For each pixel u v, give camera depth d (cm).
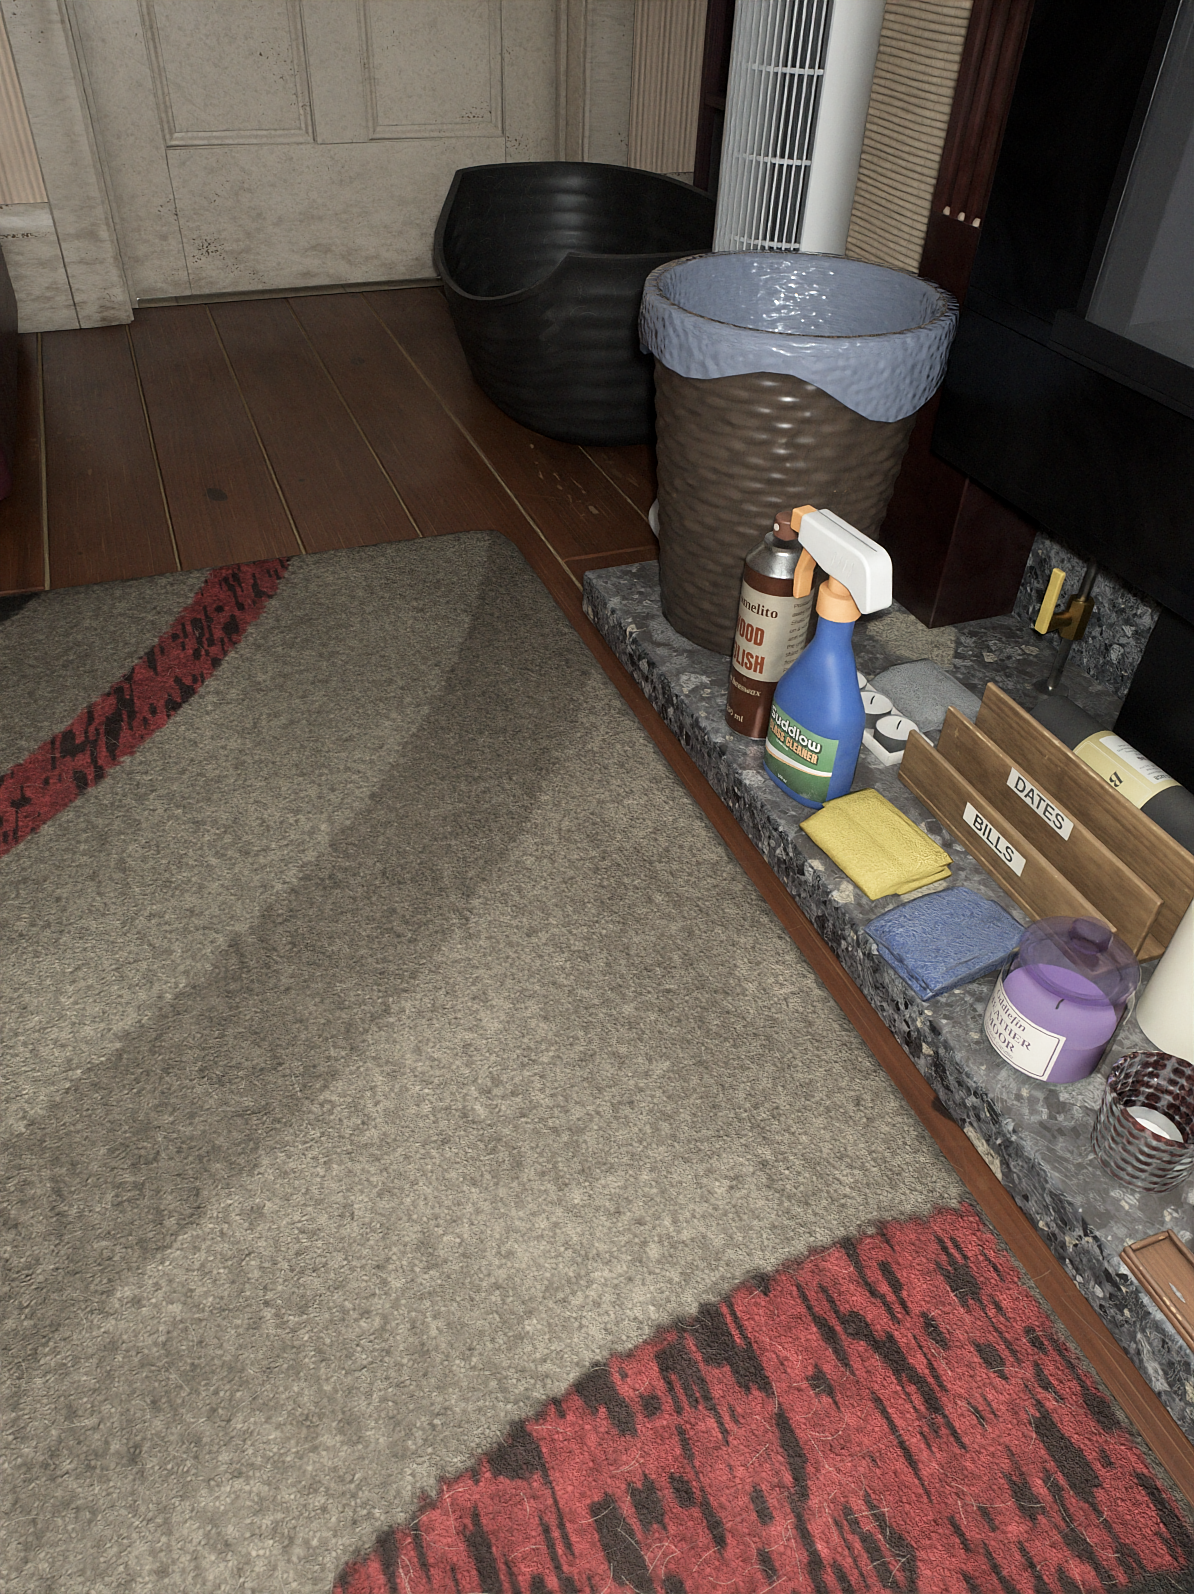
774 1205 68.8
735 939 85.8
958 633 113.1
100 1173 69.1
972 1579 54.0
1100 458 79.4
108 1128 71.5
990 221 84.5
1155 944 79.5
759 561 88.5
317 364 181.9
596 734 105.5
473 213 178.3
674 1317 63.3
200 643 115.6
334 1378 60.2
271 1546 54.1
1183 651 87.1
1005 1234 68.5
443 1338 62.0
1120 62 71.2
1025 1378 61.3
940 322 90.2
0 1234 65.9
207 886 88.5
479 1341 61.9
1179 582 75.2
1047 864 79.4
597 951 84.4
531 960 83.6
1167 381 70.8
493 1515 55.4
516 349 152.0
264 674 111.6
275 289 212.3
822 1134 72.8
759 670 93.3
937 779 89.3
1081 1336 63.8
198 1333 61.8
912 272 129.1
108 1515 54.9
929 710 99.0
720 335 87.8
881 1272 65.7
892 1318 63.6
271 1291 63.7
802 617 90.6
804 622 91.3
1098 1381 61.5
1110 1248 62.6
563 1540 54.7
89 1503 55.3
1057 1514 56.2
